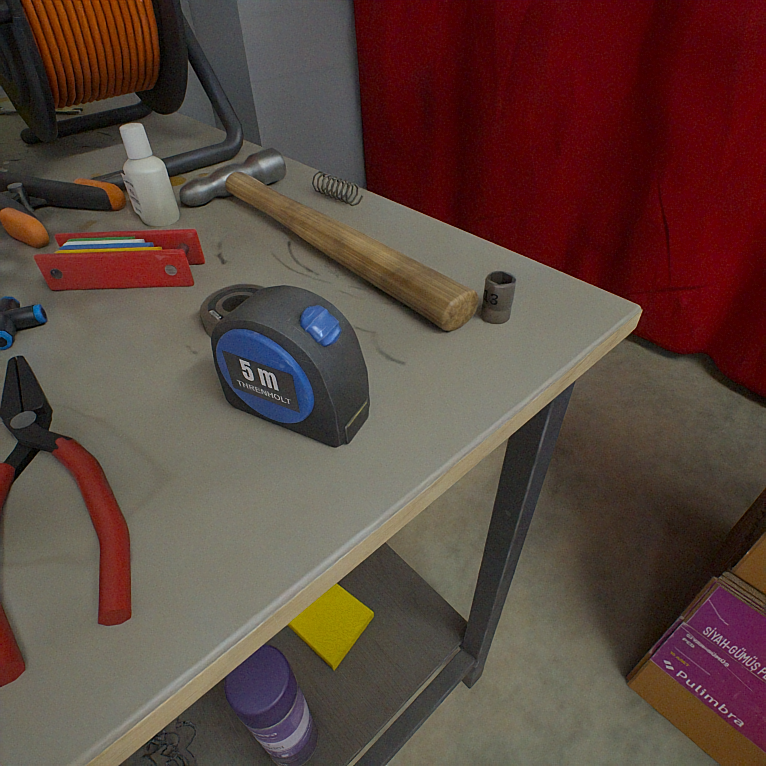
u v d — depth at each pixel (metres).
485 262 0.374
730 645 0.628
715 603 0.620
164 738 0.615
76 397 0.276
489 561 0.550
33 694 0.168
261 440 0.250
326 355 0.215
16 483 0.234
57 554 0.207
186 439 0.252
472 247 0.392
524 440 0.408
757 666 0.610
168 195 0.421
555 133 1.299
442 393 0.272
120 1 0.442
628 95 1.155
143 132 0.395
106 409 0.269
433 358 0.294
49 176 0.530
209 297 0.322
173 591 0.194
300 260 0.382
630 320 0.324
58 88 0.467
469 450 0.245
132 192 0.417
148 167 0.402
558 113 1.270
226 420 0.261
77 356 0.303
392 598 0.776
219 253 0.392
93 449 0.248
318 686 0.687
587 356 0.298
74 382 0.285
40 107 0.456
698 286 1.214
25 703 0.166
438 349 0.300
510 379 0.279
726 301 1.225
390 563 0.818
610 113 1.204
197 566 0.202
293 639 0.734
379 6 1.504
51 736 0.159
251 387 0.238
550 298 0.337
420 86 1.568
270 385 0.229
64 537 0.212
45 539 0.212
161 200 0.418
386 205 0.453
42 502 0.226
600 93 1.192
